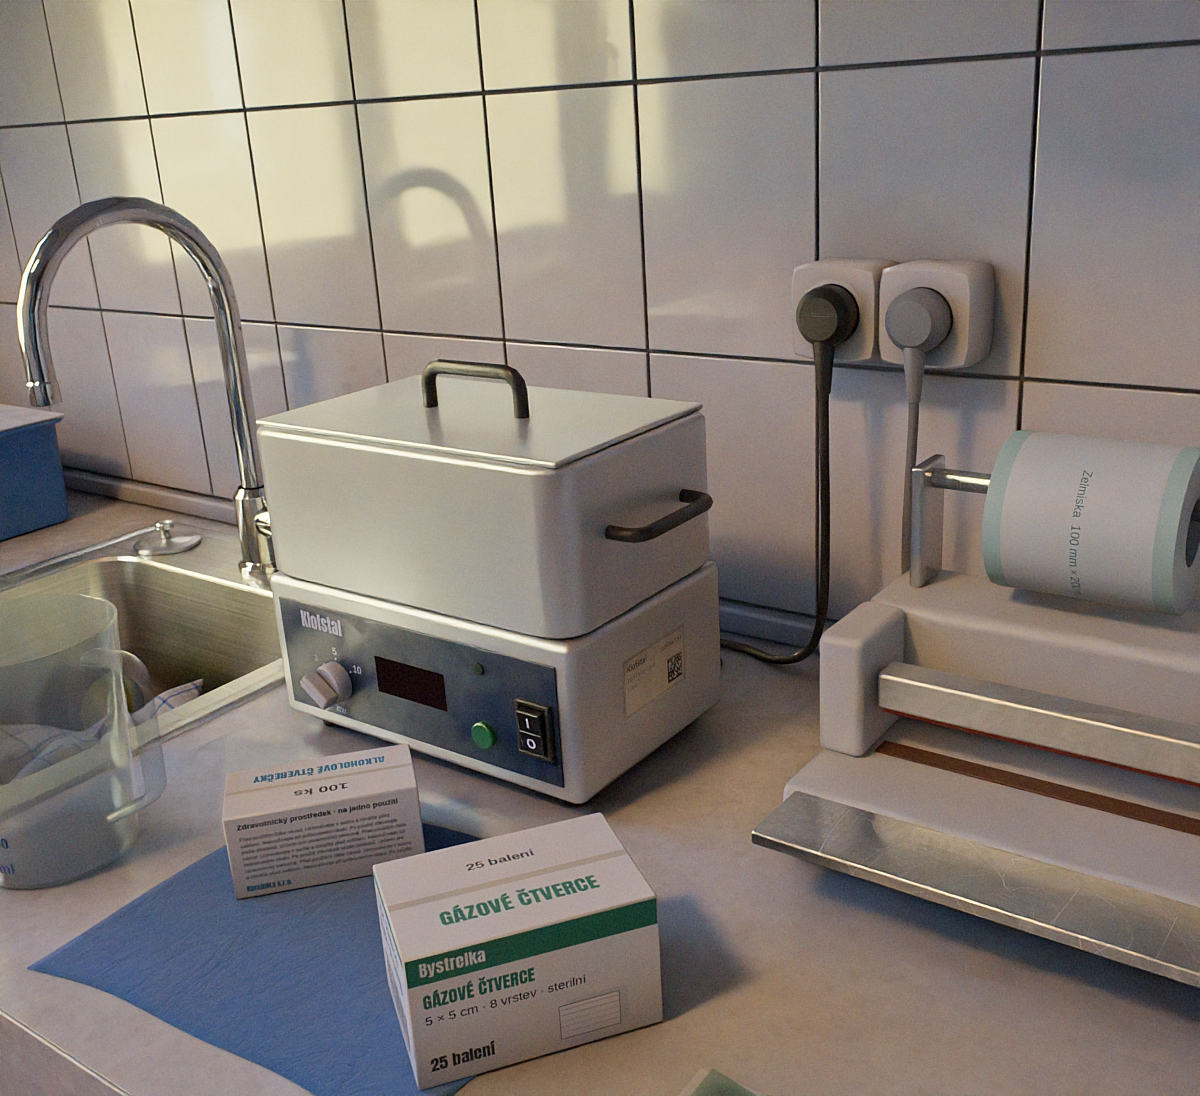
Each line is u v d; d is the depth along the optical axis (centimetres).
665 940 66.1
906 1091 55.2
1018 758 71.4
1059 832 64.1
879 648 71.7
